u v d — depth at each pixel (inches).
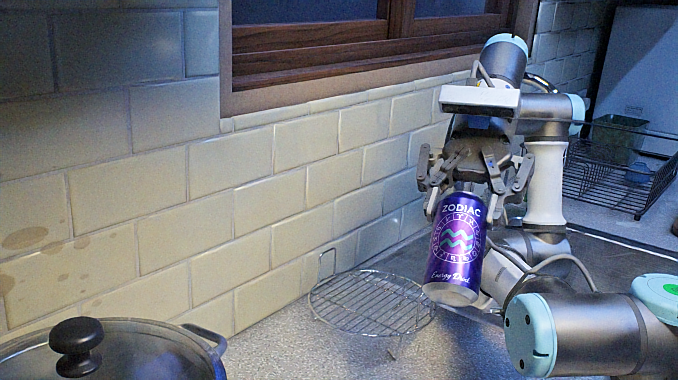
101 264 27.01
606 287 53.00
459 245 25.36
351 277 43.25
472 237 25.64
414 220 50.27
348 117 39.03
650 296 26.27
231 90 31.07
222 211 32.14
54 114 23.57
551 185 35.51
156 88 26.90
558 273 35.53
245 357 33.85
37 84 22.76
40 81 22.82
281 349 34.73
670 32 73.03
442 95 28.18
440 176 28.46
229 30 29.96
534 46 61.67
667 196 64.08
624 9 75.35
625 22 75.62
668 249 51.27
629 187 66.17
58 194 24.54
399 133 44.68
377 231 45.81
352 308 39.33
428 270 25.54
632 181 68.23
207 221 31.45
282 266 37.63
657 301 25.97
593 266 53.33
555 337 24.96
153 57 26.38
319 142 37.27
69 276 25.89
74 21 23.27
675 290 26.85
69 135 24.27
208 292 32.85
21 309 24.56
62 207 24.82
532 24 60.78
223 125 30.60
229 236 33.06
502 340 36.96
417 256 46.86
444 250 25.42
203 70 28.70
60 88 23.50
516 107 26.90
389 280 42.84
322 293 40.90
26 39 22.07
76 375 17.57
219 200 31.76
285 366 33.30
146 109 26.76
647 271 50.80
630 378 27.44
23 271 24.20
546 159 35.48
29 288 24.59
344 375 32.87
